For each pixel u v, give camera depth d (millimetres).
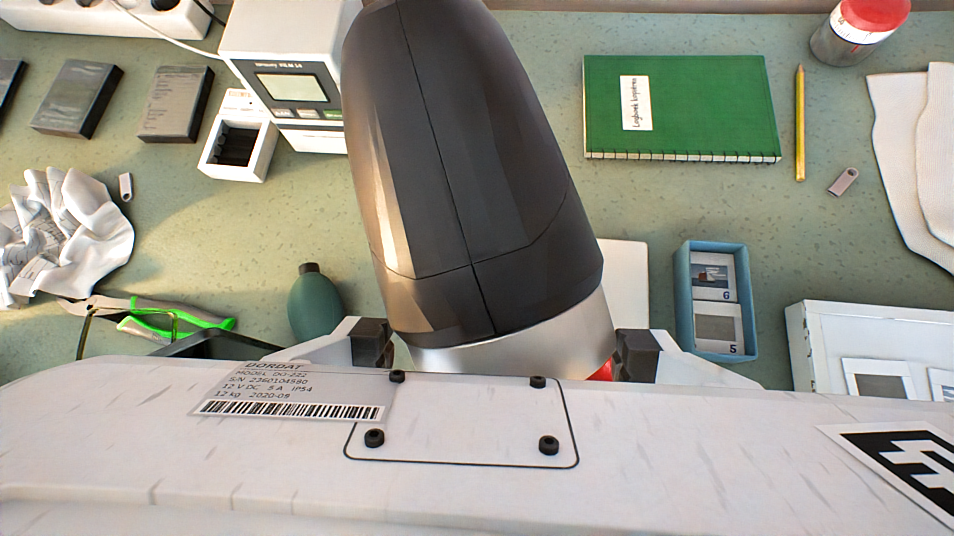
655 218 489
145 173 555
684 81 530
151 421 78
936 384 385
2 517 63
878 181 484
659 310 457
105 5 595
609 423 78
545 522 59
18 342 496
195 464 69
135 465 68
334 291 456
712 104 516
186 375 92
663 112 517
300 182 535
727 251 450
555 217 113
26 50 633
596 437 75
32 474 67
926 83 511
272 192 534
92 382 90
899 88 512
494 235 109
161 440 74
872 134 500
